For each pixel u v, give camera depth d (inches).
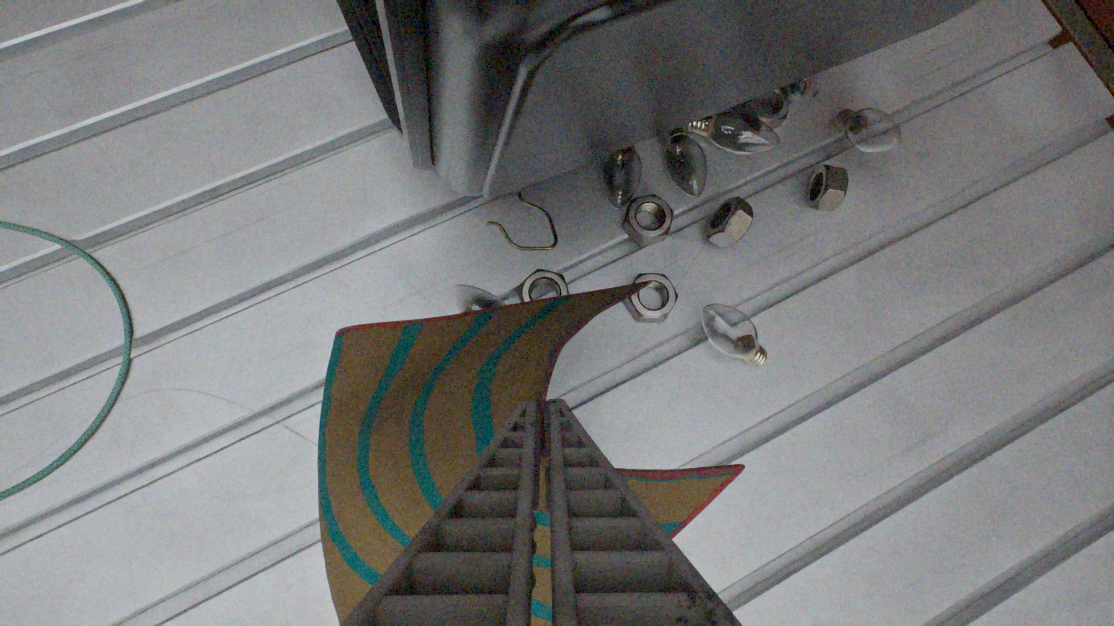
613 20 4.75
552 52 4.88
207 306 13.38
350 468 10.80
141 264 13.43
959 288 14.81
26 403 12.68
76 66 14.33
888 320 14.49
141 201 13.74
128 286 13.31
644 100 7.90
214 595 12.14
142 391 12.85
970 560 13.40
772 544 13.15
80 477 12.40
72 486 12.35
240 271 13.56
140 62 14.47
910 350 14.87
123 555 12.15
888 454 13.78
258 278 13.56
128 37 14.59
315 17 15.09
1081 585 13.46
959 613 13.52
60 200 13.61
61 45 14.41
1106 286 15.12
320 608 12.20
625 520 4.17
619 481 4.77
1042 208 15.47
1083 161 15.86
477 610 3.24
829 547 13.31
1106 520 14.16
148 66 14.47
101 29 14.58
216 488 12.54
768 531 13.20
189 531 12.33
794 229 14.82
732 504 13.27
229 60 14.66
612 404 13.55
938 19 11.46
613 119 8.27
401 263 13.89
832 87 15.79
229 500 12.51
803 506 13.37
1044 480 13.92
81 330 13.03
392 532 10.20
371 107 14.68
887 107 15.78
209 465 12.63
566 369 13.64
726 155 15.13
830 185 14.09
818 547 13.67
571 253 14.25
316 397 13.55
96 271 13.33
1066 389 14.95
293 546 12.85
